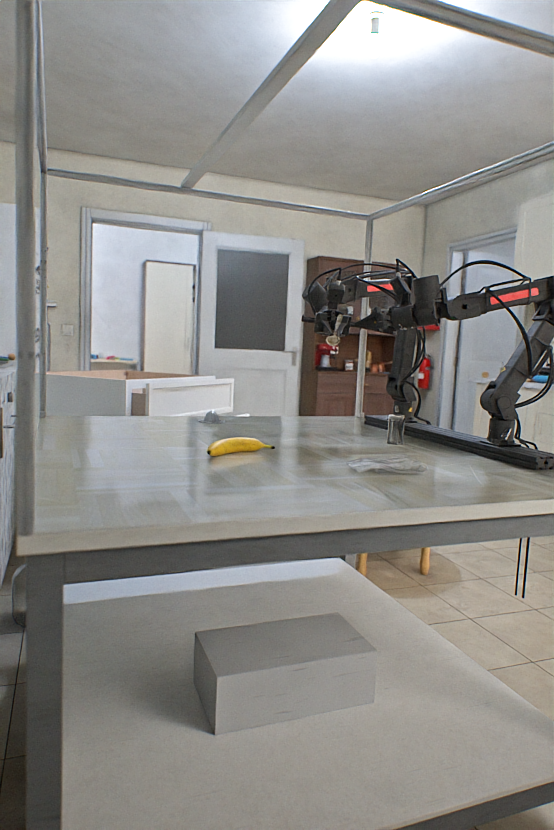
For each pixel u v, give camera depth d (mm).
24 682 1743
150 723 1223
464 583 2664
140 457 1230
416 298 1381
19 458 700
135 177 4821
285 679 1238
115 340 7331
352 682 1302
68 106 3742
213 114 3764
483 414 4147
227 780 1072
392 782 1086
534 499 1017
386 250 5698
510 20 2573
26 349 693
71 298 4757
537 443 3660
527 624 2278
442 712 1307
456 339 5506
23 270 682
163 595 1849
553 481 1178
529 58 2888
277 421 1956
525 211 4099
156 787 1047
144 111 3767
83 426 1638
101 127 4083
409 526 931
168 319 7121
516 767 1141
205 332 5102
